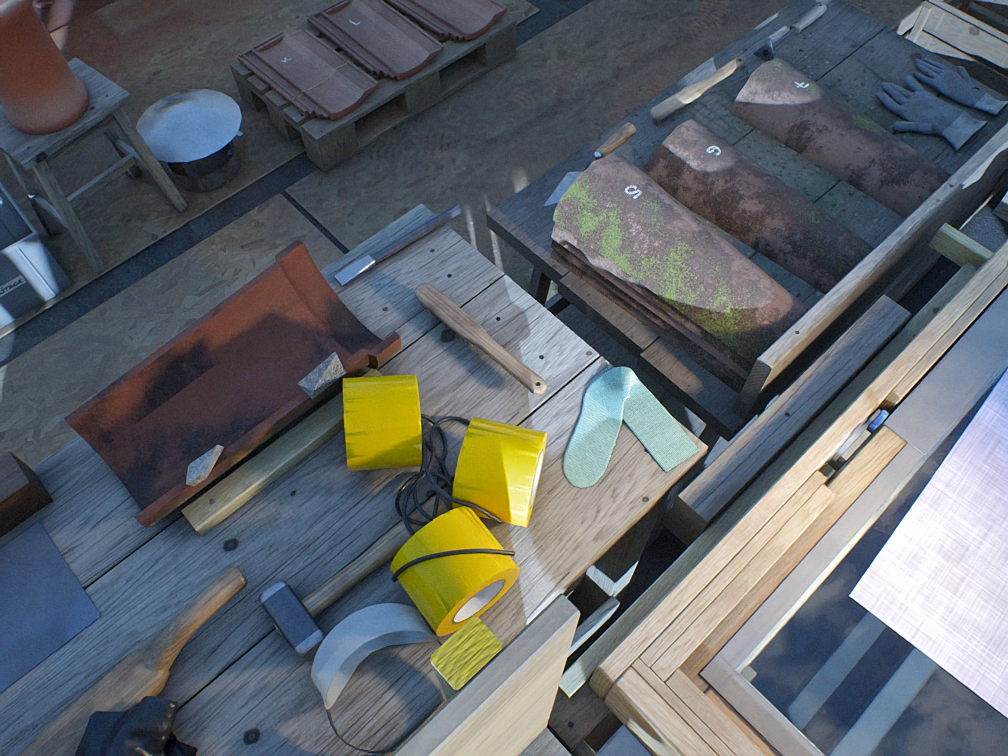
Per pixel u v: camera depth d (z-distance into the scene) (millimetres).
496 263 2423
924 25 2652
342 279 1328
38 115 2042
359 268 1334
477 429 1057
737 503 1167
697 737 905
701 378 1389
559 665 633
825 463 1123
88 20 3050
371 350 1131
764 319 1274
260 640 1047
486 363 1255
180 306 2351
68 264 2436
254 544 1108
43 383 2220
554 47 2937
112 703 973
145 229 2505
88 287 2402
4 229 2419
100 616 1057
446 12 2771
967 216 2394
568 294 1506
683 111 1726
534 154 2656
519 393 1228
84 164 2653
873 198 1599
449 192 2572
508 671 495
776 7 3052
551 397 1232
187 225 2524
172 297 2368
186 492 1051
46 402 2189
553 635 507
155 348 2277
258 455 1148
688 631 968
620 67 2876
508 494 1027
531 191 1615
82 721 962
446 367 1252
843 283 1280
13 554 1100
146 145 2317
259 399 1203
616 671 943
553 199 1601
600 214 1385
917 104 1709
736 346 1299
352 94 2553
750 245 1536
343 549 1104
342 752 972
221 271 2416
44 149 2059
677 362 1406
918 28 2648
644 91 2810
